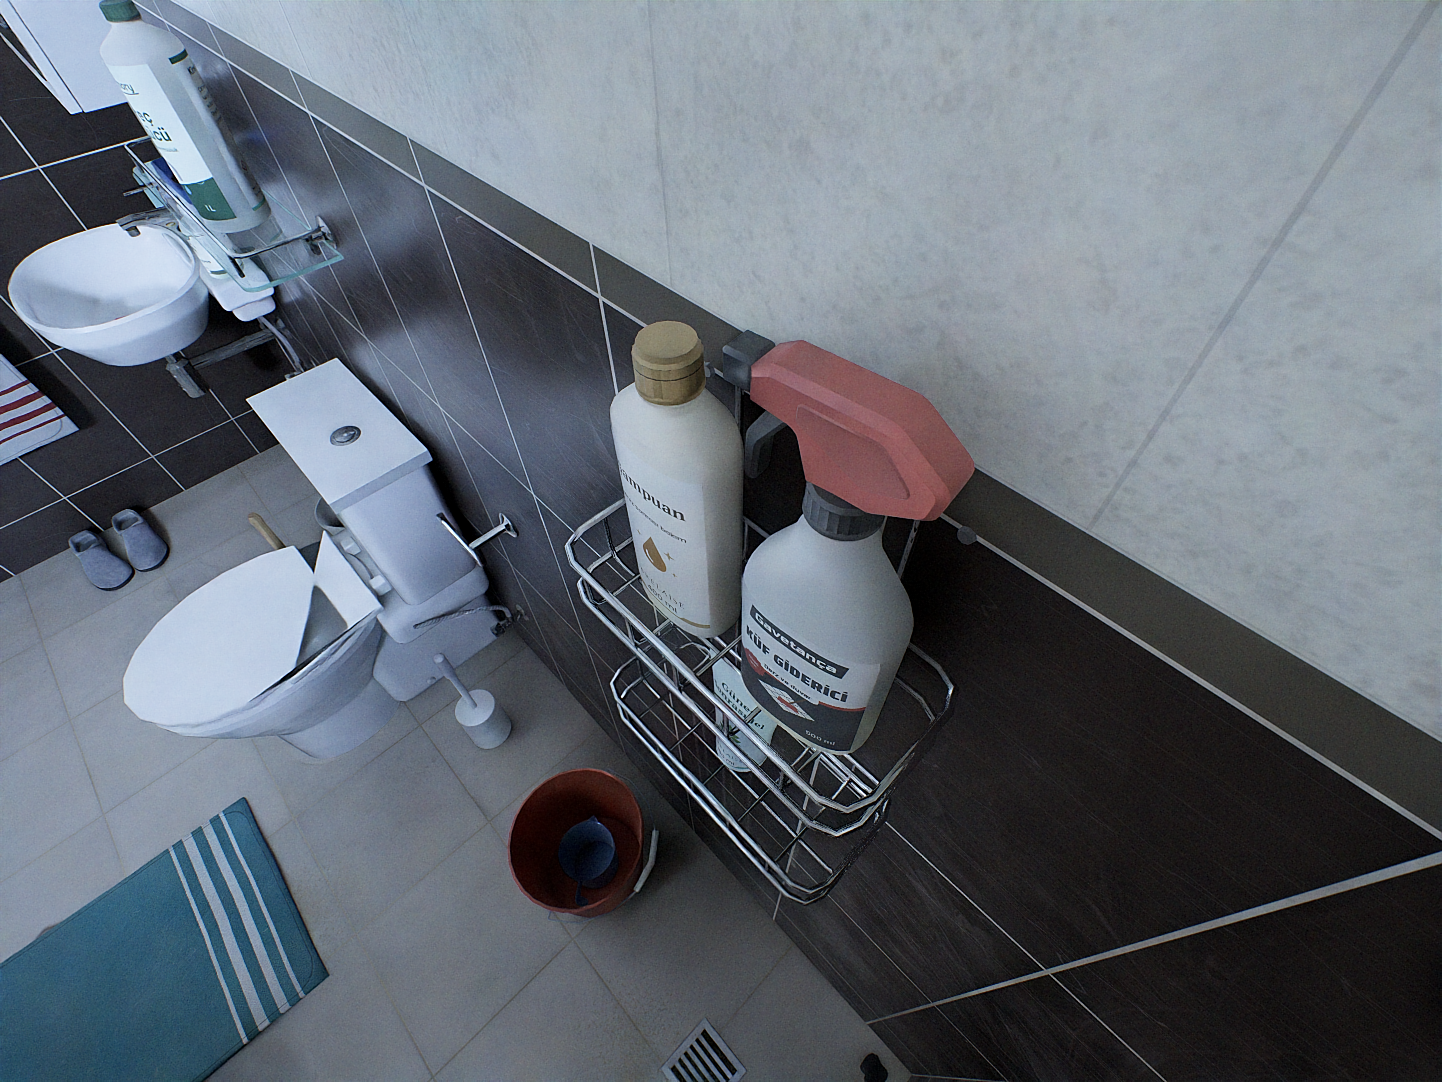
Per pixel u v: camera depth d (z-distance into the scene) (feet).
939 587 1.200
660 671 1.440
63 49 3.553
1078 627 1.007
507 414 2.529
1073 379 0.791
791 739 2.242
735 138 0.961
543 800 4.539
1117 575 0.902
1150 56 0.572
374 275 2.806
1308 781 0.862
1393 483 0.616
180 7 2.688
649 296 1.359
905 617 1.012
